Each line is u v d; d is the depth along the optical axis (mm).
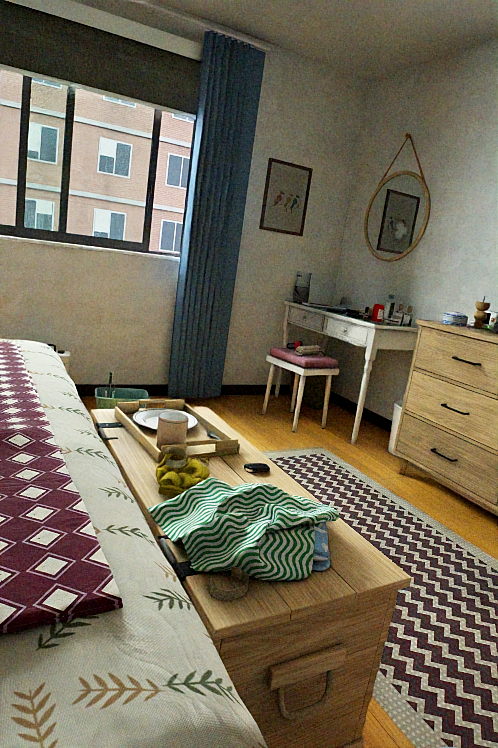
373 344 2836
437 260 2981
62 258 2896
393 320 2942
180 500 1030
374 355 2862
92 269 2992
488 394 2120
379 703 1169
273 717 866
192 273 3130
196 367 3318
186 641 492
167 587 570
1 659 431
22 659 434
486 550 1953
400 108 3254
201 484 1058
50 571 535
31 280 2848
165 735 380
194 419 1568
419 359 2463
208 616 755
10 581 510
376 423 3416
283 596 825
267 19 2811
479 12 2397
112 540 629
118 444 1352
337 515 1032
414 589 1637
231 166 3072
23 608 475
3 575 518
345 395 3734
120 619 497
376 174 3458
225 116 2970
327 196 3624
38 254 2829
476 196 2738
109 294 3079
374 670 974
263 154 3307
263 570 839
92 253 2967
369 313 3309
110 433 1421
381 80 3414
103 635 472
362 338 2911
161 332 3304
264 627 792
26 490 696
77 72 2629
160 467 1188
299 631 835
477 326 2405
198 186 2990
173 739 378
